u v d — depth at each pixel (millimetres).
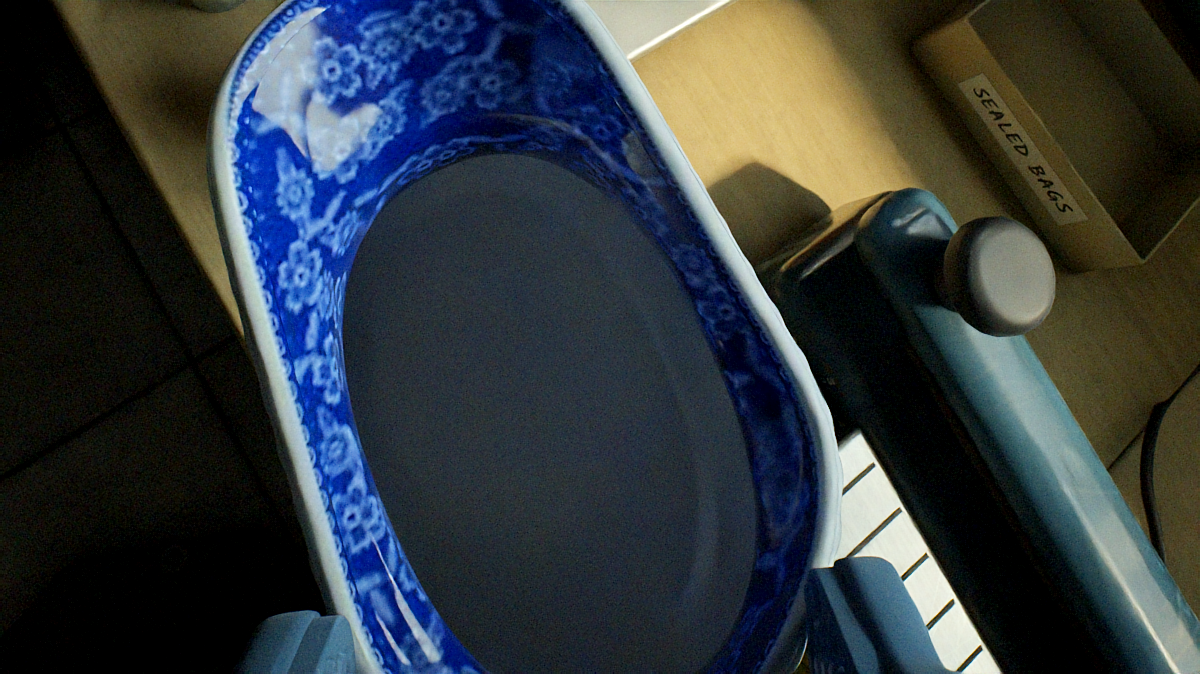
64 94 1201
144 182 1200
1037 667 427
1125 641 395
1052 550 403
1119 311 575
